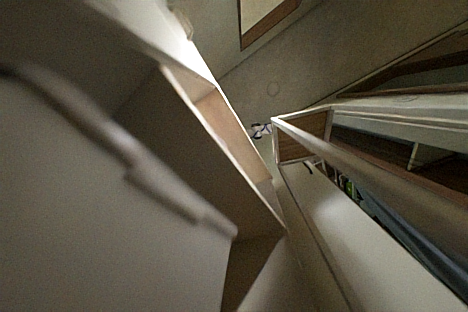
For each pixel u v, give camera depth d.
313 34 1.470
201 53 0.902
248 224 0.442
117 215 0.071
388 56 1.580
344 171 0.158
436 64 1.077
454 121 0.509
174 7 0.326
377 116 0.832
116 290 0.058
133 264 0.068
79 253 0.053
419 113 0.255
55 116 0.064
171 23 0.274
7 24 0.064
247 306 0.339
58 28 0.079
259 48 1.555
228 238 0.157
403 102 0.840
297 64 1.651
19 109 0.054
